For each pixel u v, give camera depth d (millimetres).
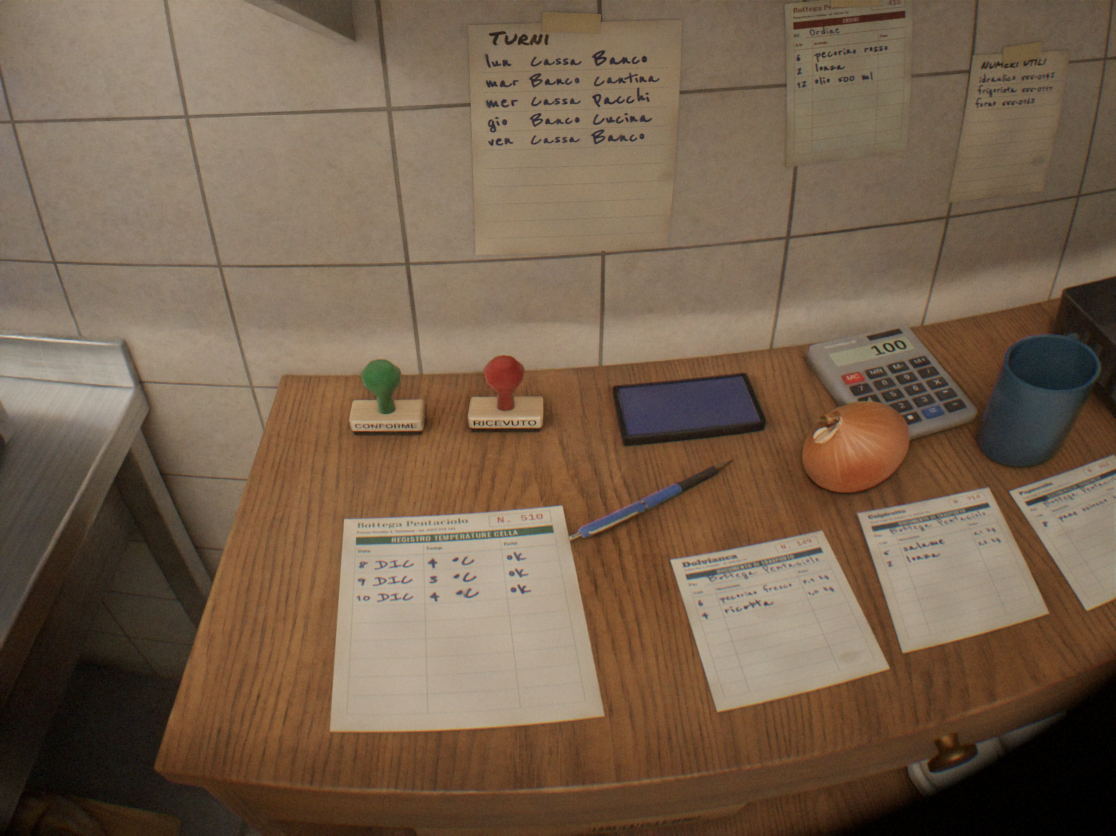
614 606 441
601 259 695
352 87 662
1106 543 368
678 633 407
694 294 701
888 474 482
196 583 789
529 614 442
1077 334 574
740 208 675
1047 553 384
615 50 641
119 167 694
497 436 640
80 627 581
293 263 711
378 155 677
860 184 664
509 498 564
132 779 716
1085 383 451
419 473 601
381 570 494
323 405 697
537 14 638
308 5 489
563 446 619
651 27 634
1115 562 346
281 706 368
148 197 701
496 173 675
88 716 835
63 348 745
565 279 702
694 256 690
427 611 452
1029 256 679
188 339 744
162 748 325
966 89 635
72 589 594
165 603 896
